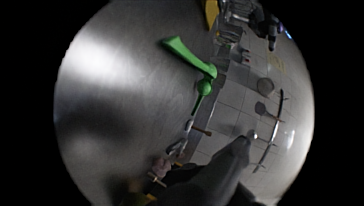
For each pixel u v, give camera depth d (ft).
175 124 0.741
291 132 0.926
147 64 0.227
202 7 0.254
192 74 0.657
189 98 0.849
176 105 0.598
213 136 1.755
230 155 0.167
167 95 0.430
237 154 0.169
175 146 0.919
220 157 0.171
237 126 1.602
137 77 0.216
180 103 0.659
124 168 0.259
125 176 0.268
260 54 1.375
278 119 1.111
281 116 1.160
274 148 1.161
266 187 0.939
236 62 1.645
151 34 0.171
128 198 0.220
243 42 1.542
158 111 0.406
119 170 0.227
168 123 0.583
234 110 1.646
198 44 0.509
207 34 0.582
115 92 0.165
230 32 0.607
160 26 0.175
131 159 0.301
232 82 1.680
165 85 0.376
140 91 0.251
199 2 0.206
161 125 0.492
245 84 1.575
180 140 1.263
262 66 1.385
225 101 1.719
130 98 0.222
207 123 1.762
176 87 0.489
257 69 1.449
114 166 0.200
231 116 1.661
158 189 0.624
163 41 0.218
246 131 1.522
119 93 0.178
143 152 0.389
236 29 0.854
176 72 0.417
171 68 0.360
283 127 1.103
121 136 0.225
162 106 0.425
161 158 0.568
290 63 0.841
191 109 1.155
